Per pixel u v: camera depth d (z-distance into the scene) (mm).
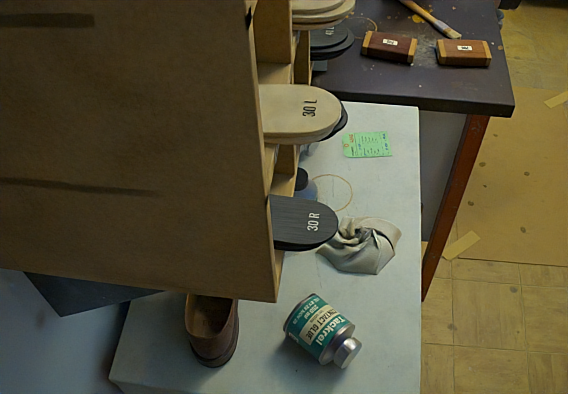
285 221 535
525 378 1624
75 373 741
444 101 1102
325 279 871
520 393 1597
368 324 821
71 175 396
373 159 1012
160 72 304
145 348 816
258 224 410
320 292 857
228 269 473
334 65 1174
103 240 466
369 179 985
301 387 769
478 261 1884
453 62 1149
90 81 317
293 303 849
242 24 270
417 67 1159
